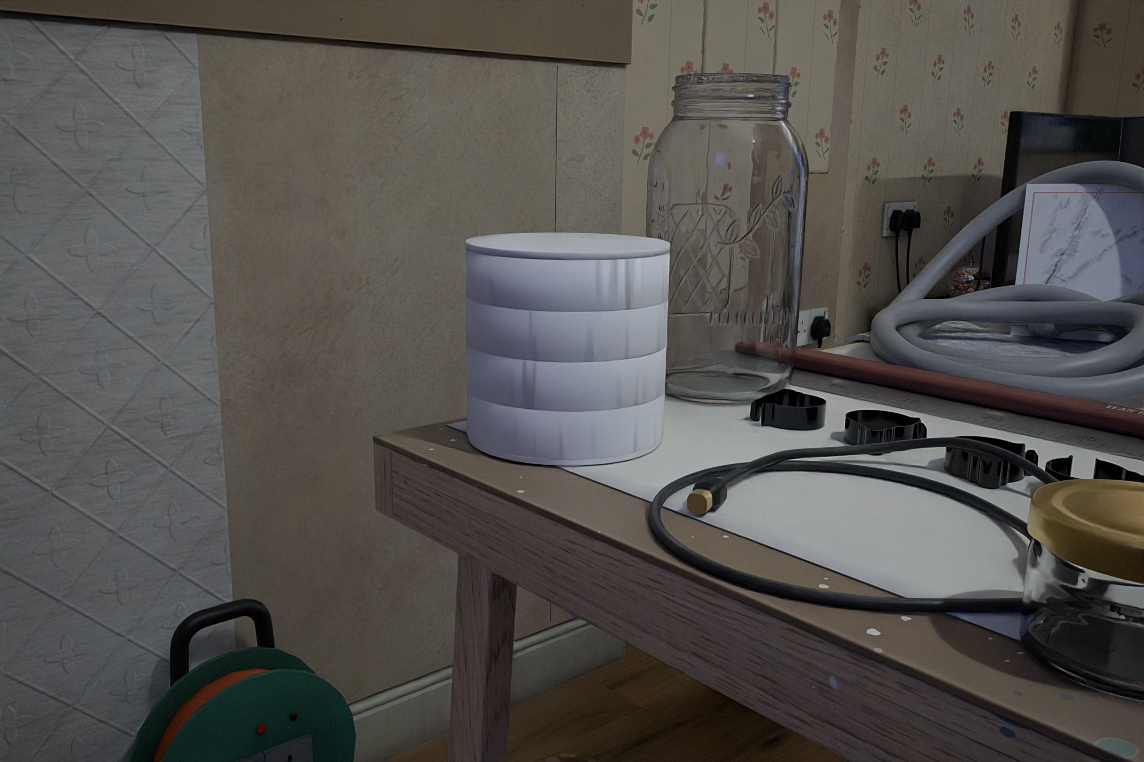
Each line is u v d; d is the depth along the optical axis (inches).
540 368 18.46
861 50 97.75
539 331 18.31
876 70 99.91
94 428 46.12
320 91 50.26
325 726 49.11
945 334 31.77
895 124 103.69
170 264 47.00
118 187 44.93
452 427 21.36
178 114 46.04
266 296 50.34
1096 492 12.41
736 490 17.73
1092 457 19.97
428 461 19.29
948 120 110.05
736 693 14.08
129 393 46.85
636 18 78.43
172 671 47.39
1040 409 22.51
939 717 11.72
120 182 44.95
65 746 47.88
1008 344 30.36
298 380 52.29
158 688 50.36
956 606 13.13
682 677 69.10
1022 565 14.76
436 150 55.19
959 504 17.23
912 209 107.33
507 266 18.30
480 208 57.76
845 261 102.33
